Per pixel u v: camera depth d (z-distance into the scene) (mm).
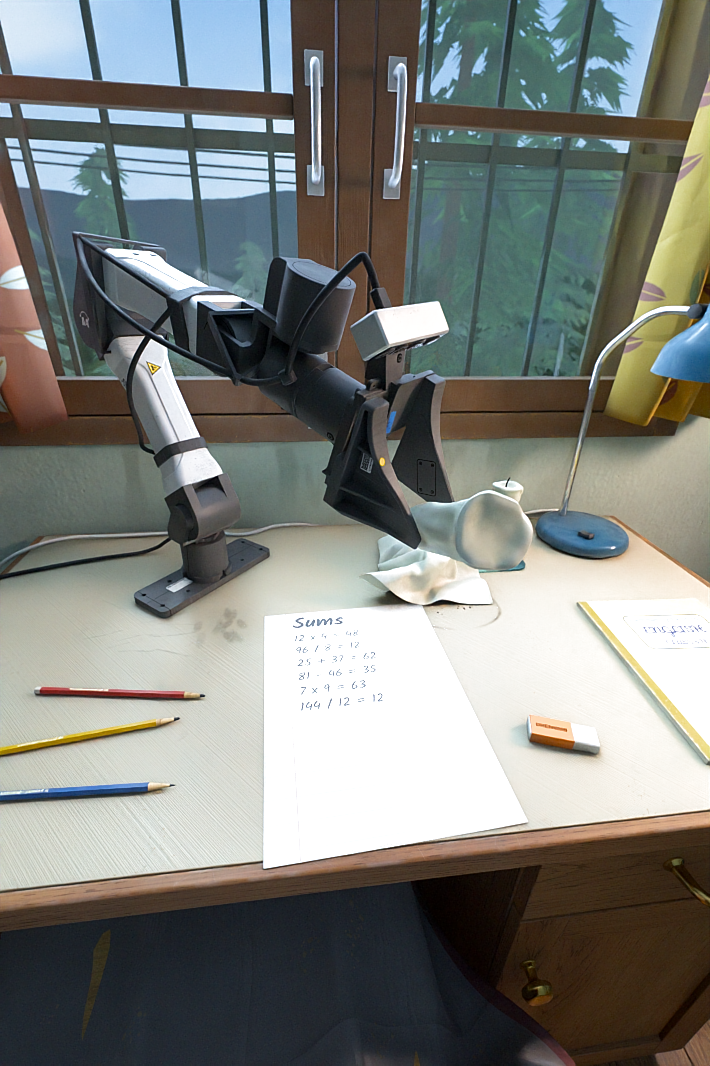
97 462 747
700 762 422
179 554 733
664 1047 724
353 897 550
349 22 540
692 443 857
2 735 434
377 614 606
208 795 386
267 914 559
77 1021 475
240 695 482
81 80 541
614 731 451
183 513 576
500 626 590
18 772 401
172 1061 439
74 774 401
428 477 420
